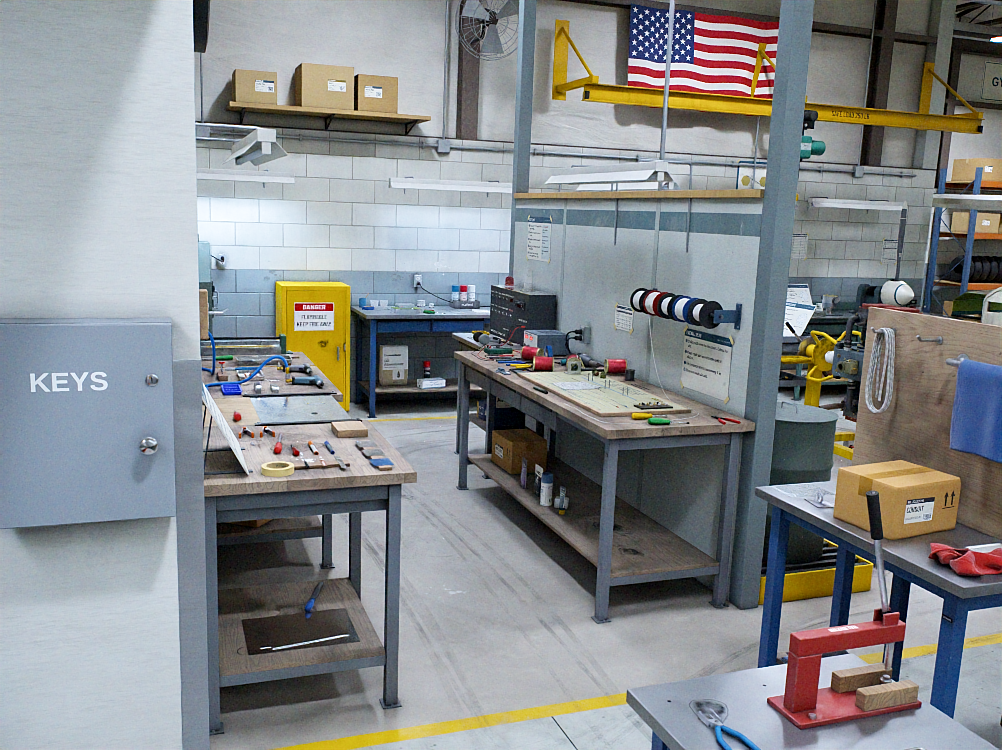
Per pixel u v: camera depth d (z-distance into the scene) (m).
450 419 8.053
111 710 1.815
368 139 8.217
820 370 7.144
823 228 10.040
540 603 4.322
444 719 3.308
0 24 1.543
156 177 1.667
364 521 5.359
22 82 1.569
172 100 1.653
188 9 1.635
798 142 3.973
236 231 7.979
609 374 5.293
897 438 3.087
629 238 5.252
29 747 1.774
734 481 4.258
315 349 7.937
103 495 1.650
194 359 1.746
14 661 1.736
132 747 1.842
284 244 8.136
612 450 4.008
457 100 8.561
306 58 8.058
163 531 1.786
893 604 3.277
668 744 1.819
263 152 3.276
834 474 6.745
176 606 1.821
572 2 8.778
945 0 10.034
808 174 9.849
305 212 8.147
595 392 4.656
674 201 4.783
